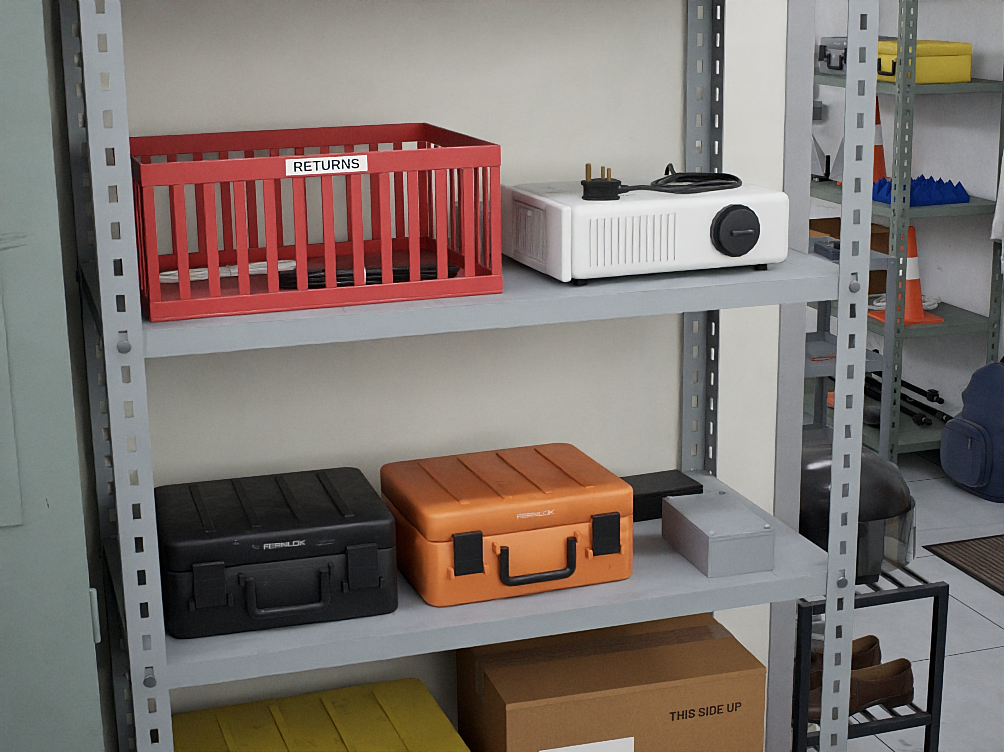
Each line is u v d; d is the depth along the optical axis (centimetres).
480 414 231.4
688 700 209.7
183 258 170.9
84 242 206.9
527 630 189.7
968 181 524.3
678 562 205.3
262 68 210.3
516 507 191.9
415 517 193.4
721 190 194.6
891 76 497.2
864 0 183.5
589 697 205.5
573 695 204.8
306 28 210.8
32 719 170.2
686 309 186.2
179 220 169.8
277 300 175.2
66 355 162.3
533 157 224.7
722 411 243.4
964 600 417.3
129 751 225.3
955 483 508.4
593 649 218.3
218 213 213.0
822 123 613.0
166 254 199.8
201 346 169.7
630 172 229.7
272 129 212.6
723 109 225.7
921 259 555.7
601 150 227.5
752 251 192.7
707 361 238.5
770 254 193.6
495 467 205.8
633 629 224.6
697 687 209.6
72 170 200.5
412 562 196.8
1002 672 374.4
